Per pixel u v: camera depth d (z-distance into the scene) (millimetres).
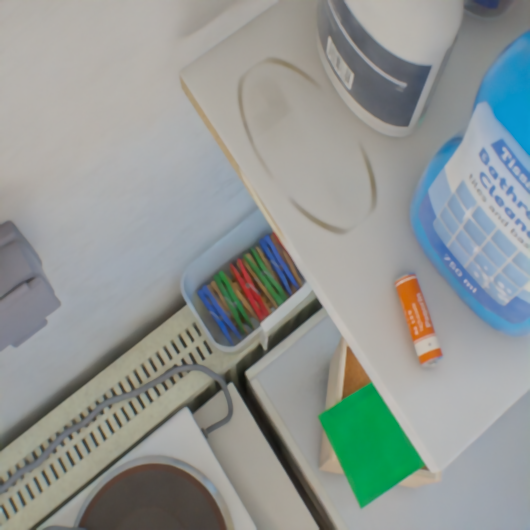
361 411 741
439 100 470
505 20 489
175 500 767
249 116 464
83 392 825
